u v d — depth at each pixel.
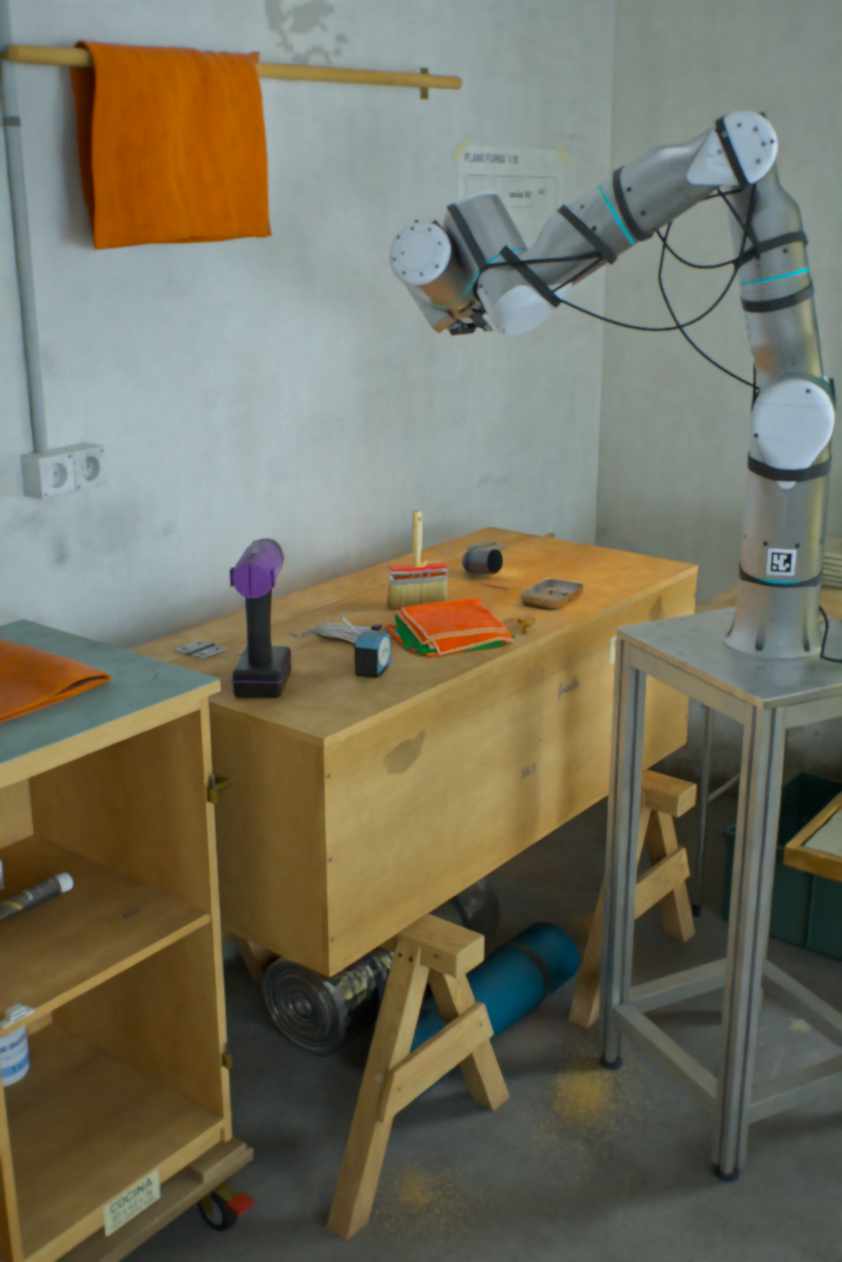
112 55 2.100
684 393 3.450
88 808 2.157
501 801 2.339
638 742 2.355
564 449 3.507
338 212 2.691
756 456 2.106
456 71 2.887
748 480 2.141
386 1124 2.178
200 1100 2.171
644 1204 2.228
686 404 3.454
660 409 3.502
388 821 2.092
